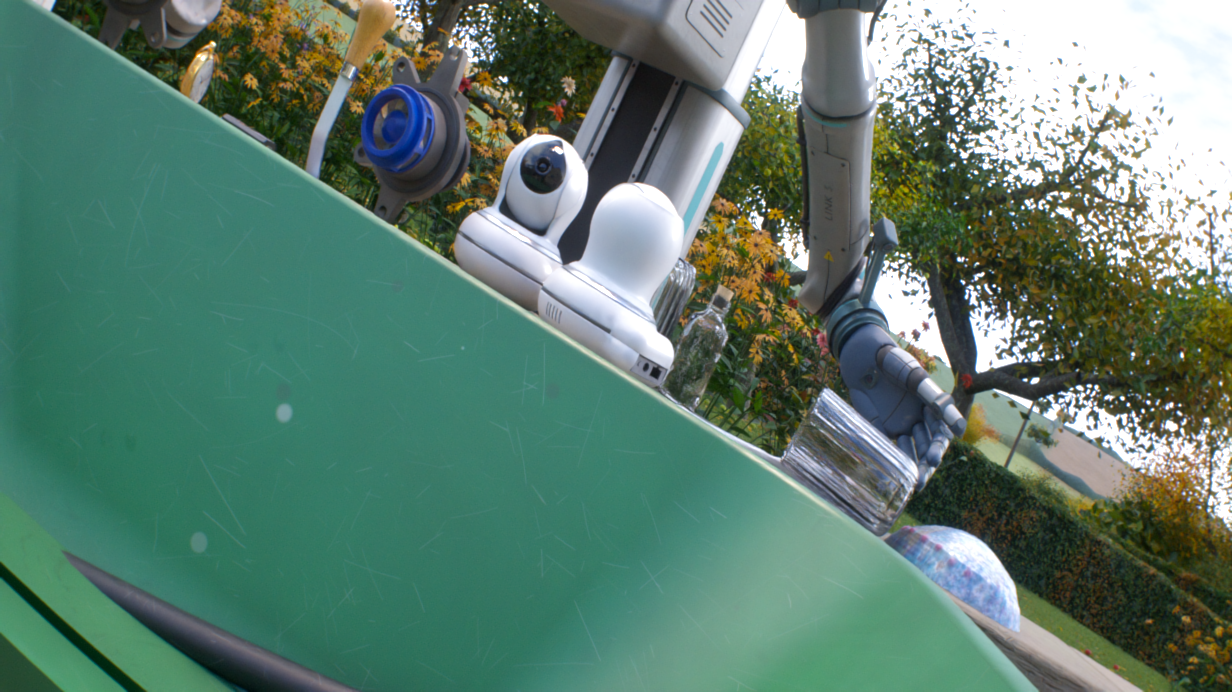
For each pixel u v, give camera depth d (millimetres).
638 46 1233
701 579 607
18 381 590
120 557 563
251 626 571
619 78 1367
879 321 997
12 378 589
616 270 787
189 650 542
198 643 543
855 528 605
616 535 619
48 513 559
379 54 3713
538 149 851
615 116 1356
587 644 595
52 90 650
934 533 785
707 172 1321
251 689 547
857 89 861
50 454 580
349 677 574
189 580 572
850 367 992
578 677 586
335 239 647
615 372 653
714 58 1199
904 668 442
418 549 601
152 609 544
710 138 1301
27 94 646
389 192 872
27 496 559
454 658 586
